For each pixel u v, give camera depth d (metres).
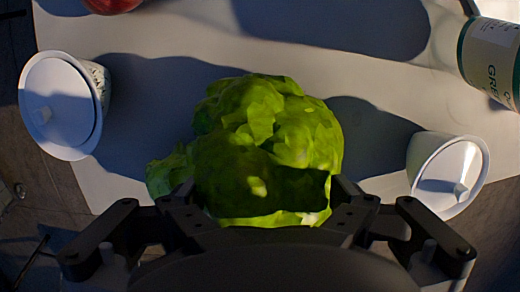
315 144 0.164
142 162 0.298
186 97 0.265
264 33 0.238
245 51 0.245
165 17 0.234
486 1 0.189
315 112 0.177
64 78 0.182
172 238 0.101
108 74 0.245
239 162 0.143
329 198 0.167
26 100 0.194
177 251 0.084
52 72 0.180
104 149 0.294
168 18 0.234
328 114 0.185
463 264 0.061
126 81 0.260
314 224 0.156
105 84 0.224
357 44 0.237
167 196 0.124
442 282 0.063
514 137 0.266
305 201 0.153
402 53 0.237
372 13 0.224
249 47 0.244
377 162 0.287
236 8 0.229
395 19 0.224
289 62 0.248
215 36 0.241
